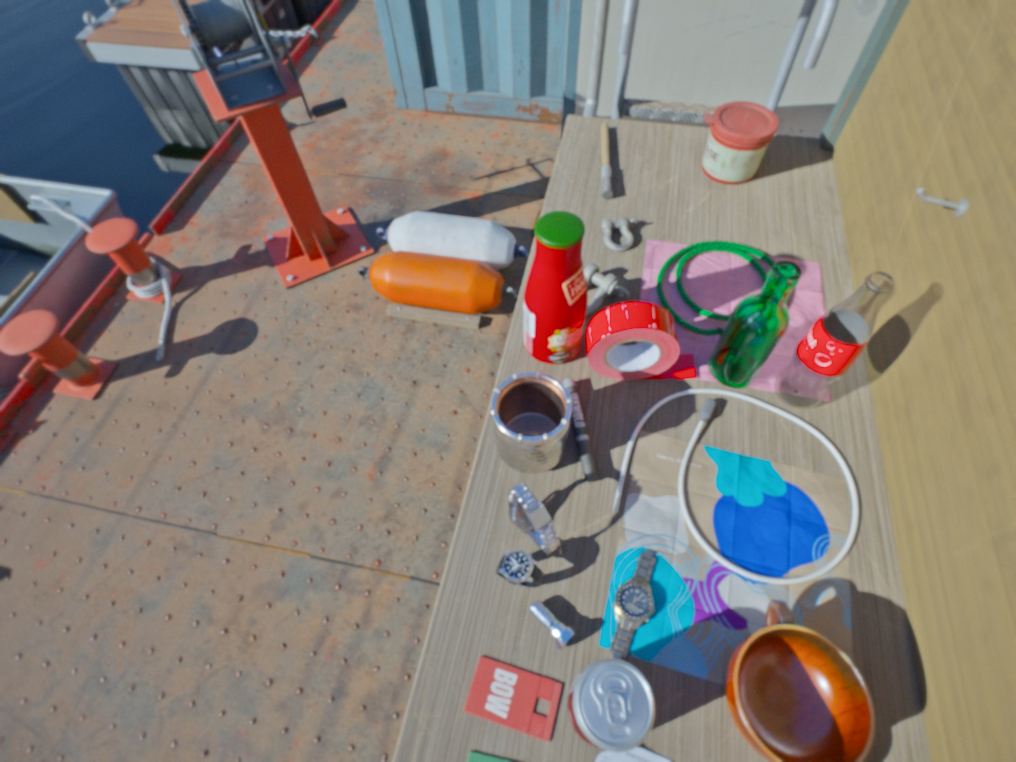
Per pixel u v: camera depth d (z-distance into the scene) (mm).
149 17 3308
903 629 548
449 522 1452
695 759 496
